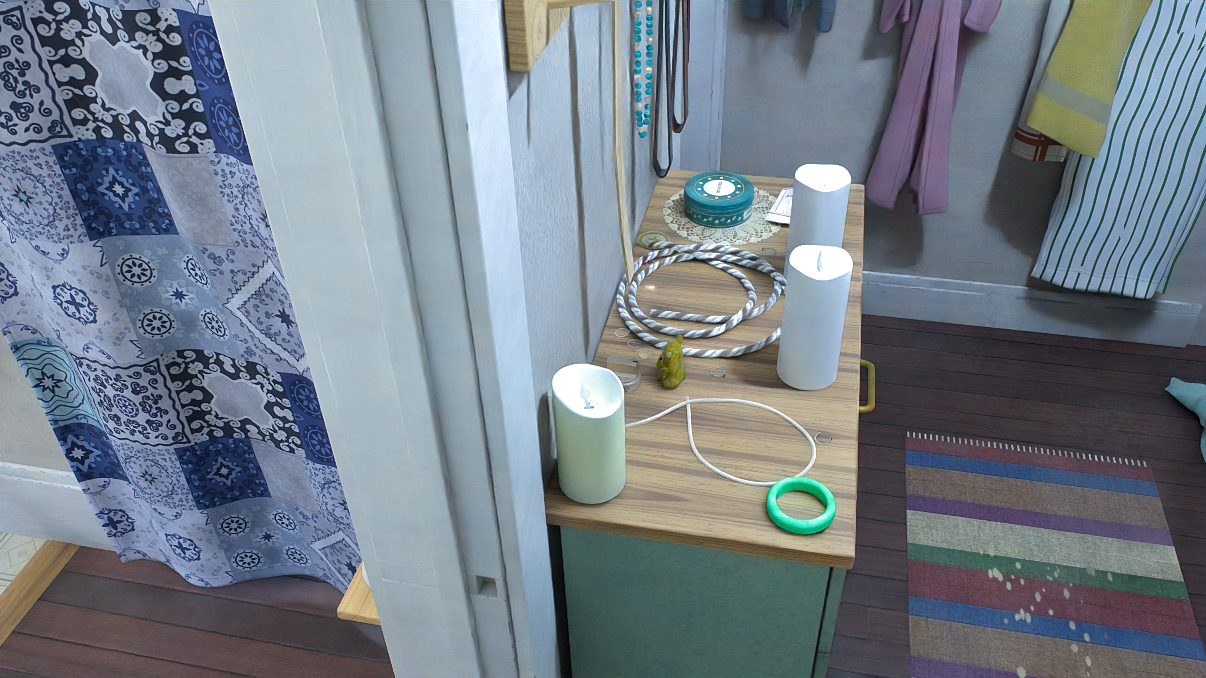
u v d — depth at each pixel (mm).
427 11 652
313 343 866
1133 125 2294
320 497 1907
